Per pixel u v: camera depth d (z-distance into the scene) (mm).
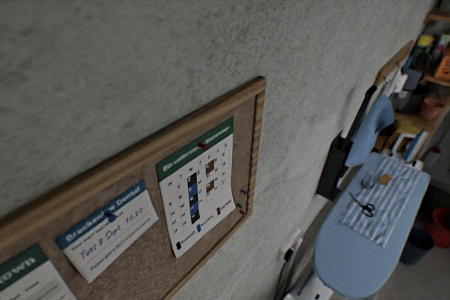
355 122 984
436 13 1567
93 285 335
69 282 302
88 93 239
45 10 190
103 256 311
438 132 2628
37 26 191
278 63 477
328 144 1048
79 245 289
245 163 521
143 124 302
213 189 466
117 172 281
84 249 295
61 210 250
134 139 301
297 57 524
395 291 2052
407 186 1696
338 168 1114
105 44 232
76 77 225
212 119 370
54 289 288
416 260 2146
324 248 1373
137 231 341
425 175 1779
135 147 297
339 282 1242
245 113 441
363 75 1008
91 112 249
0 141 203
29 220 230
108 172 272
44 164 236
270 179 704
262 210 764
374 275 1268
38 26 191
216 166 439
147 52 267
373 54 988
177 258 453
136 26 247
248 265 900
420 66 1819
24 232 231
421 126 1844
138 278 405
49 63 206
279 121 589
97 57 232
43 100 214
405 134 1812
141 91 281
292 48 493
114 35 235
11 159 214
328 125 925
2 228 217
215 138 403
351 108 1091
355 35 738
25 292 262
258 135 501
